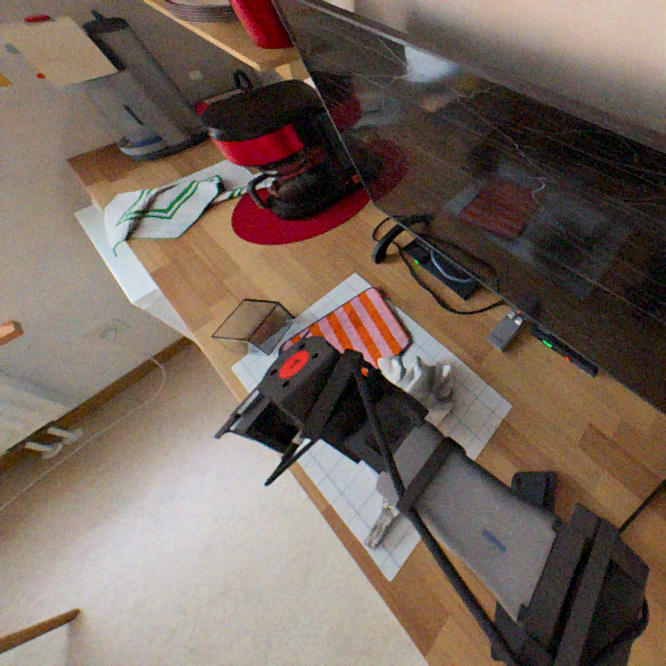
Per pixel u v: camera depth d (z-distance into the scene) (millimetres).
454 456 335
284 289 849
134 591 1089
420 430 351
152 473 1289
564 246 521
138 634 1032
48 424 1273
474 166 542
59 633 1025
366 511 576
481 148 502
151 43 1192
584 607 247
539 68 571
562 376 742
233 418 399
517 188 506
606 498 605
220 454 1339
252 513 1228
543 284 633
